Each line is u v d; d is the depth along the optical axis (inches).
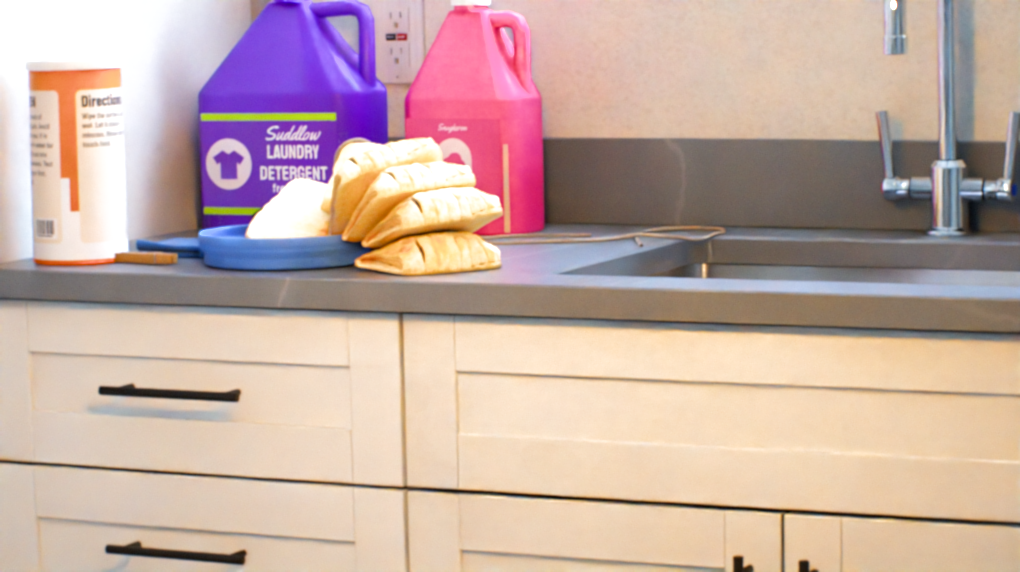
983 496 98.51
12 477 115.73
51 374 114.63
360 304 107.17
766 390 101.74
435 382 107.04
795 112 124.80
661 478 103.58
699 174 126.09
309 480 109.86
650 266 117.54
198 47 130.79
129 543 113.93
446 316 106.54
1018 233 119.90
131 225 125.98
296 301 108.32
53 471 114.83
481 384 106.50
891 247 118.28
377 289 106.80
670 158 126.59
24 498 115.59
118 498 113.64
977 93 121.24
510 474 106.14
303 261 110.78
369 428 108.44
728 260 121.40
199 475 112.34
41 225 114.92
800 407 101.27
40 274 113.15
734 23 125.54
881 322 98.62
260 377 110.50
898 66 122.59
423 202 108.20
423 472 107.67
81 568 115.06
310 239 110.57
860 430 100.41
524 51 123.64
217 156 127.33
